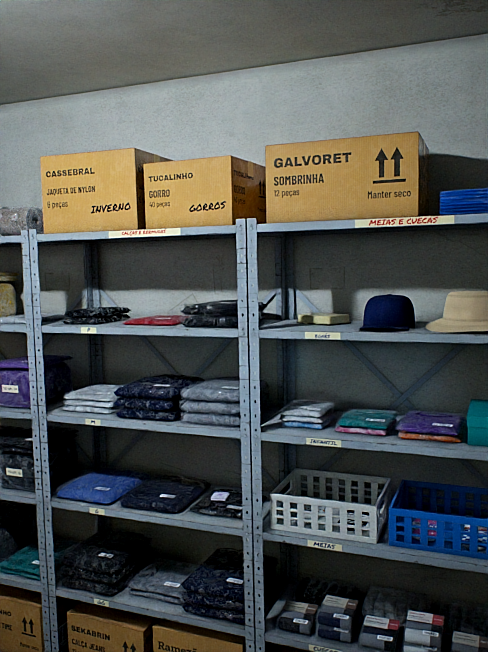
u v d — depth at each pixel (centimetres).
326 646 220.0
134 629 252.4
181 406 237.5
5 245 305.0
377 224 198.8
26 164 297.9
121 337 287.5
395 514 209.8
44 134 292.4
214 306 228.4
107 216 238.8
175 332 229.8
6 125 300.0
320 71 241.9
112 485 264.1
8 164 301.8
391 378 243.3
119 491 260.2
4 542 287.6
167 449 284.3
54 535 313.8
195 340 273.5
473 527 200.8
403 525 209.1
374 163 199.8
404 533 209.3
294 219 210.9
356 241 243.2
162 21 201.8
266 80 250.2
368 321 211.5
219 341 269.2
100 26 204.8
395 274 238.9
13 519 294.9
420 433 208.7
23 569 273.4
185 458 281.2
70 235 242.8
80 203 242.3
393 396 243.7
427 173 221.2
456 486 229.9
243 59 241.0
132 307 283.8
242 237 216.2
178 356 277.4
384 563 251.6
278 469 264.8
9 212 259.6
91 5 188.3
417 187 195.9
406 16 202.0
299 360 256.6
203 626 237.7
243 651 236.4
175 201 228.5
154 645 249.2
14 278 294.4
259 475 222.6
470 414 201.6
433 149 229.4
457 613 226.9
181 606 247.8
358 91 237.3
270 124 251.4
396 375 242.5
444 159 228.3
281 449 261.6
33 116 293.7
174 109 266.4
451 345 233.8
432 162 230.0
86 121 283.2
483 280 227.4
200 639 241.6
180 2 187.5
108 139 279.9
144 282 280.2
